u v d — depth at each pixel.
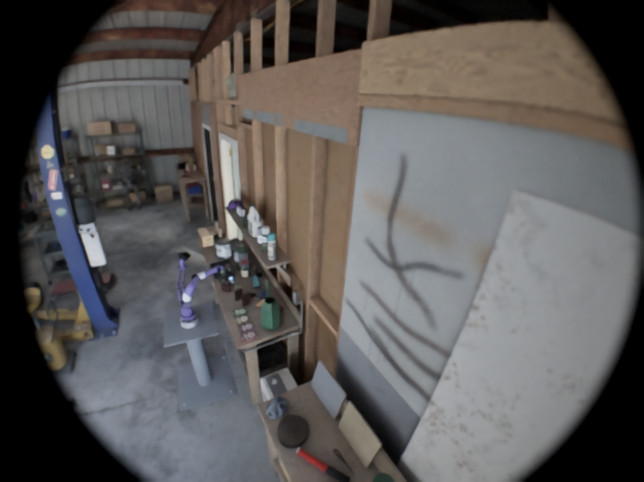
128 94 6.015
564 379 0.615
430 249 0.979
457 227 0.869
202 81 5.088
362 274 1.374
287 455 1.340
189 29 4.696
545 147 0.609
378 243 1.224
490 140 0.726
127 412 2.162
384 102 1.007
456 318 0.927
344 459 1.341
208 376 2.518
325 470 1.257
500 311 0.764
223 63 3.165
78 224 2.536
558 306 0.626
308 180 1.929
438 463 1.029
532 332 0.688
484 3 3.119
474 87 0.707
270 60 7.333
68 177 2.420
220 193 4.557
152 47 5.658
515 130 0.663
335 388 1.549
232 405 2.398
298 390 1.707
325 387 1.622
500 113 0.663
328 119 1.397
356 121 1.209
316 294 2.092
